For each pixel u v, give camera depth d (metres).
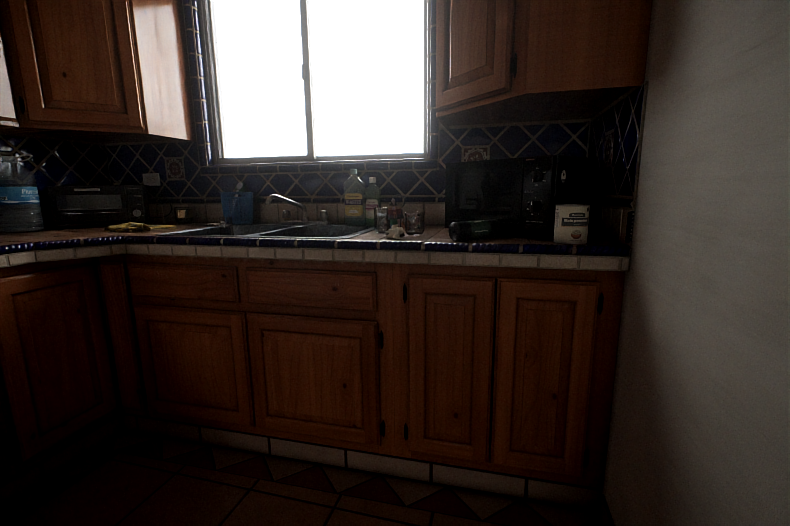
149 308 1.627
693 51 0.810
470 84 1.319
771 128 0.570
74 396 1.580
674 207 0.870
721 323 0.676
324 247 1.365
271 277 1.456
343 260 1.357
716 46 0.724
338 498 1.423
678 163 0.859
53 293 1.493
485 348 1.304
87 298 1.617
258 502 1.406
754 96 0.610
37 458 1.477
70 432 1.569
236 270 1.504
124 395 1.755
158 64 1.898
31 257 1.395
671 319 0.865
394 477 1.538
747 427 0.598
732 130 0.665
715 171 0.712
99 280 1.660
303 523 1.315
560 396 1.276
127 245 1.573
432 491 1.448
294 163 2.032
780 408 0.532
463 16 1.314
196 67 2.067
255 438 1.656
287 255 1.405
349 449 1.552
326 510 1.368
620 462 1.161
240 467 1.587
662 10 0.976
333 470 1.563
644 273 1.030
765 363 0.564
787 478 0.515
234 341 1.551
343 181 1.982
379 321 1.404
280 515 1.349
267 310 1.512
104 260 1.665
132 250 1.572
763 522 0.556
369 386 1.439
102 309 1.692
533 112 1.515
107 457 1.656
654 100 1.006
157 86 1.897
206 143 2.146
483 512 1.351
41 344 1.457
